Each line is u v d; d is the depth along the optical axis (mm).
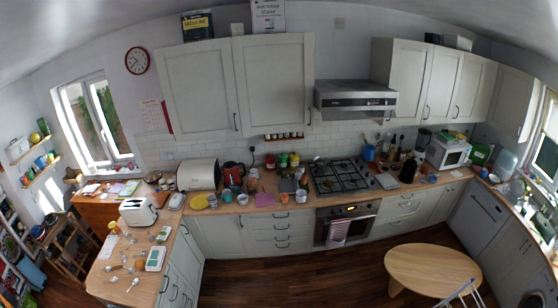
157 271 1017
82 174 1902
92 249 1934
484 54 1493
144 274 986
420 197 1681
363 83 1464
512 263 910
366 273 1743
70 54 1229
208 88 1292
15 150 963
